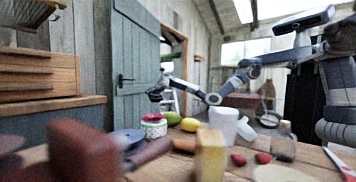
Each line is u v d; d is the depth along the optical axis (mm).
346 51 289
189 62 2440
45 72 293
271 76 2534
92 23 1057
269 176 177
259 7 2319
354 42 260
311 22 512
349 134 319
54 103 300
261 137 364
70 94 348
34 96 294
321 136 374
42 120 289
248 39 2803
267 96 2628
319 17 487
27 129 271
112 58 989
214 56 3210
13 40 735
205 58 3068
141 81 1351
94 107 376
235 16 2567
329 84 360
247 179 211
